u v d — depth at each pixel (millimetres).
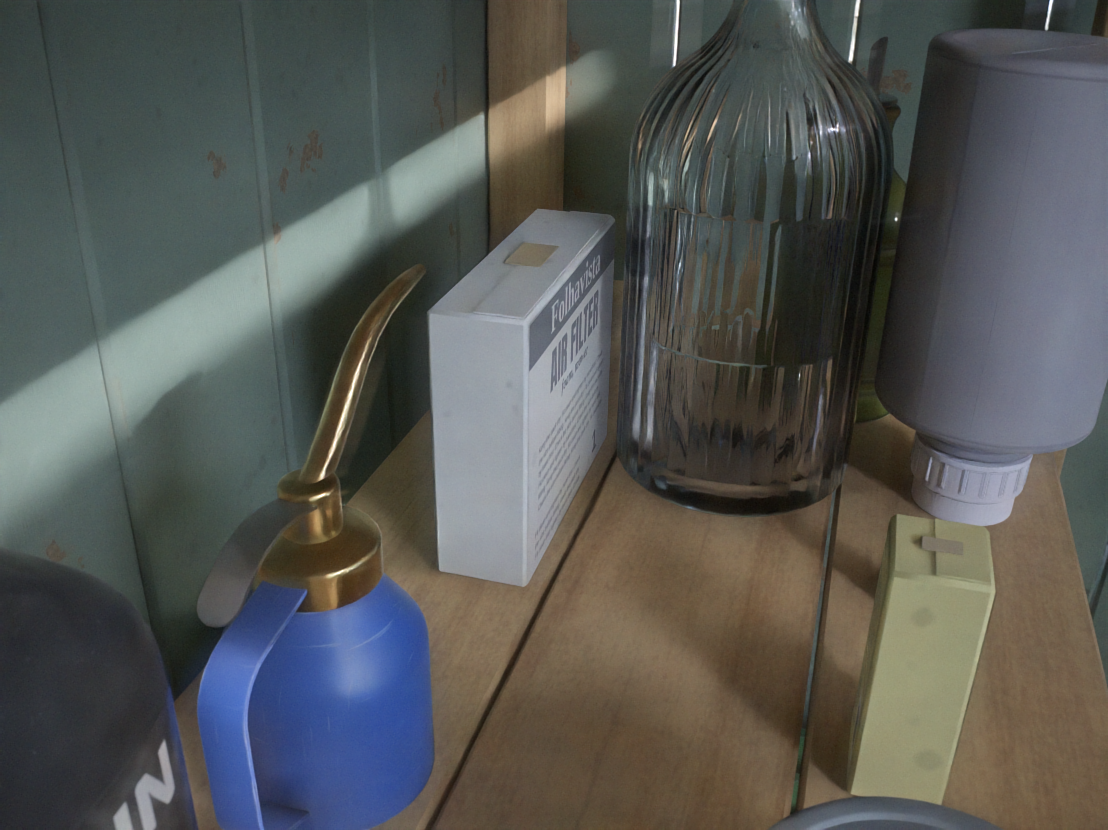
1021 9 687
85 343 394
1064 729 387
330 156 555
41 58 352
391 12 599
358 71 571
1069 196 408
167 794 195
